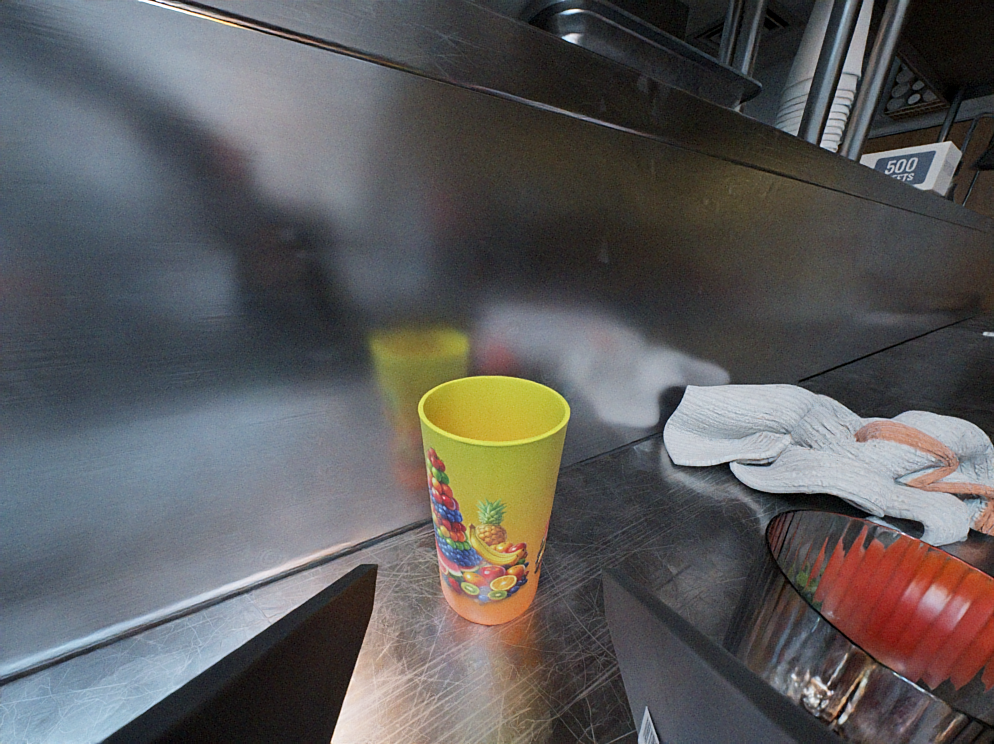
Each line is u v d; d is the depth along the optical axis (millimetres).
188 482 174
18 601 154
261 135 148
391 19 158
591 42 283
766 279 411
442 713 151
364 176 171
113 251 136
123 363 148
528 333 254
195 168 141
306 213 164
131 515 166
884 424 276
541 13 274
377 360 203
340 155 164
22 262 126
